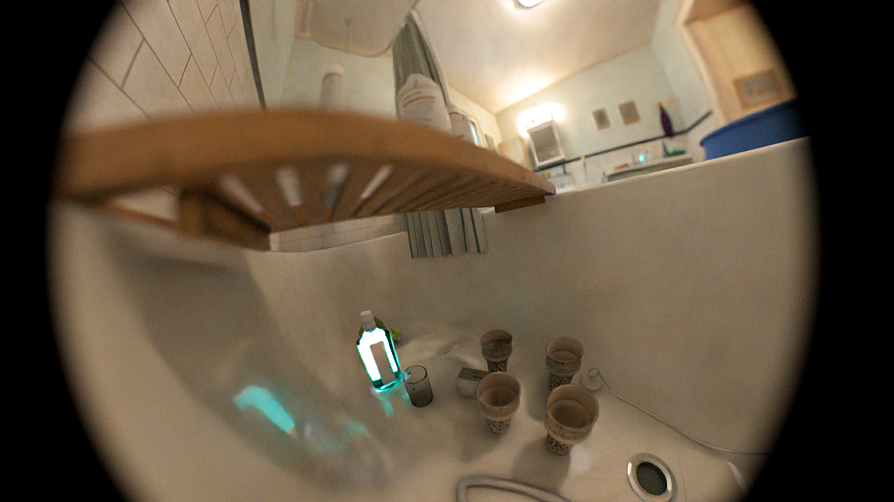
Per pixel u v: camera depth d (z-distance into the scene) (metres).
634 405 0.120
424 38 0.557
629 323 0.212
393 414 0.286
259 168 0.051
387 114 1.222
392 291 0.911
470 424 0.239
